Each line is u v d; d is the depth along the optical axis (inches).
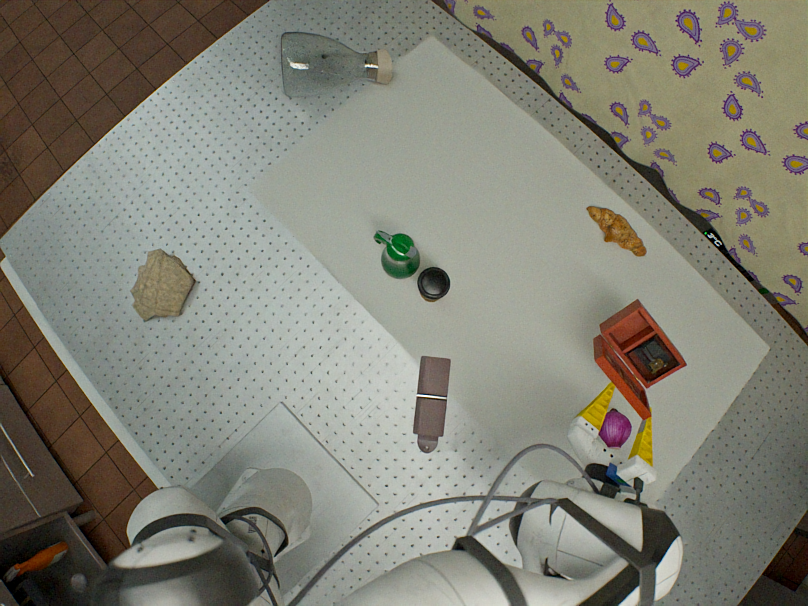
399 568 11.41
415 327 36.09
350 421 34.74
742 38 23.24
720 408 34.88
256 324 36.11
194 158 38.85
